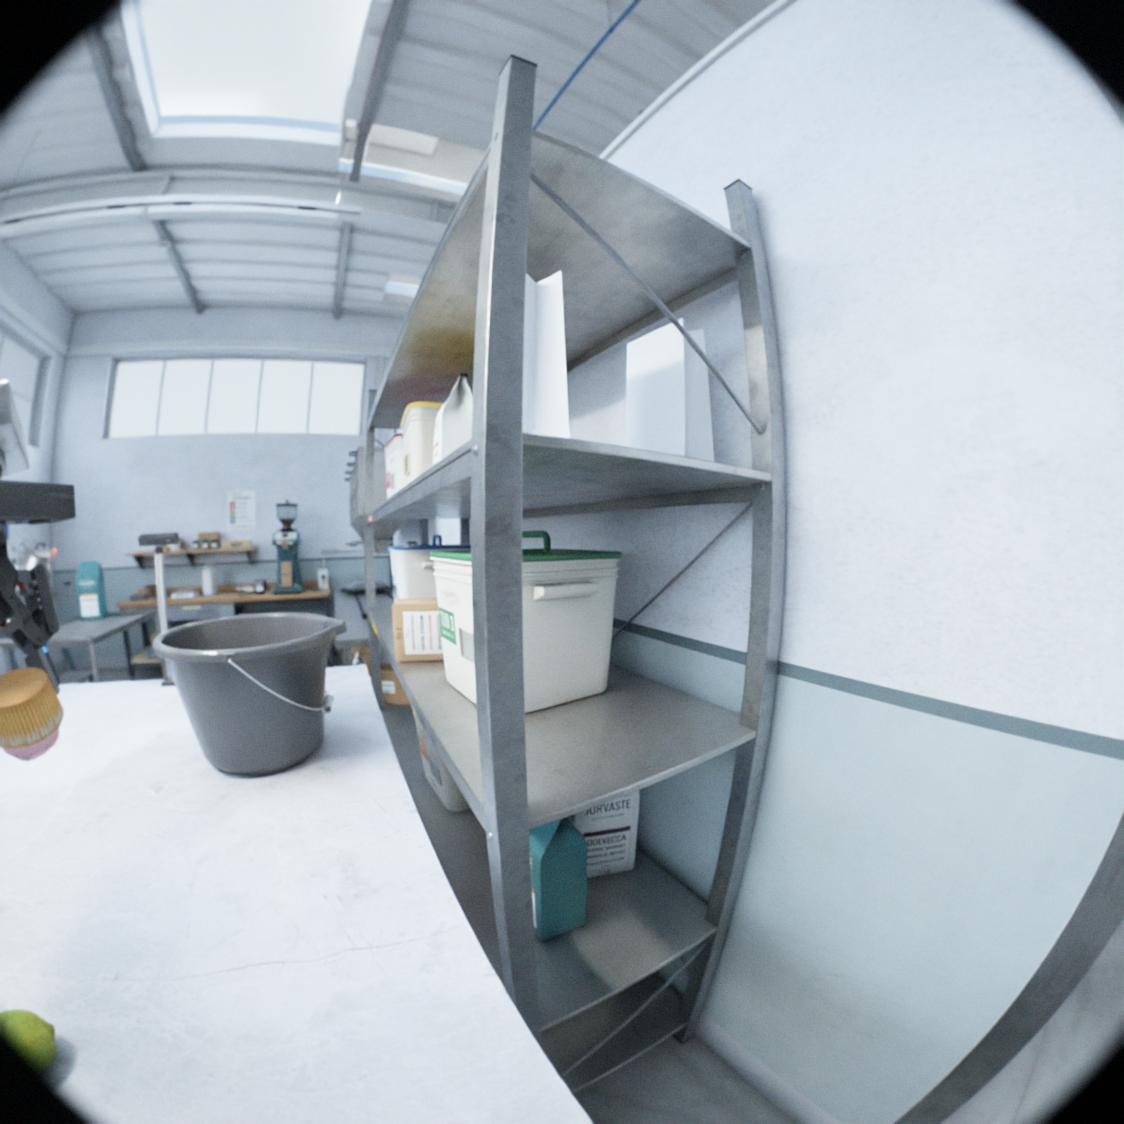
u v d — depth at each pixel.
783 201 0.489
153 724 0.672
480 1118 0.153
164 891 0.291
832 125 0.373
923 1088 0.241
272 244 2.472
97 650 2.807
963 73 0.182
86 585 1.401
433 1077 0.183
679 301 0.694
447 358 0.981
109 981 0.155
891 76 0.263
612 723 0.637
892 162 0.326
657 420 0.624
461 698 0.734
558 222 0.492
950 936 0.314
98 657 2.813
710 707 0.685
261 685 0.528
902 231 0.353
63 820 0.317
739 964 0.616
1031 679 0.296
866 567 0.479
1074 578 0.257
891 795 0.432
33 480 2.131
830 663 0.526
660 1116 0.473
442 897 0.391
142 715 0.699
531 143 0.327
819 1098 0.378
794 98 0.403
